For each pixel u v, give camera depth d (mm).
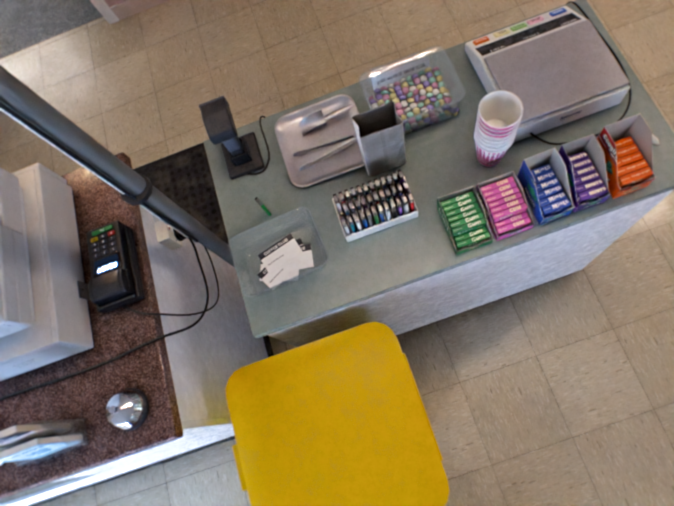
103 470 1399
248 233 1146
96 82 2547
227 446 1886
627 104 1092
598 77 1031
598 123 1089
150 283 1087
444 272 1132
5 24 2794
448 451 1758
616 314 1804
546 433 1724
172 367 1091
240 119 2330
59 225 1071
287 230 1132
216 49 2483
